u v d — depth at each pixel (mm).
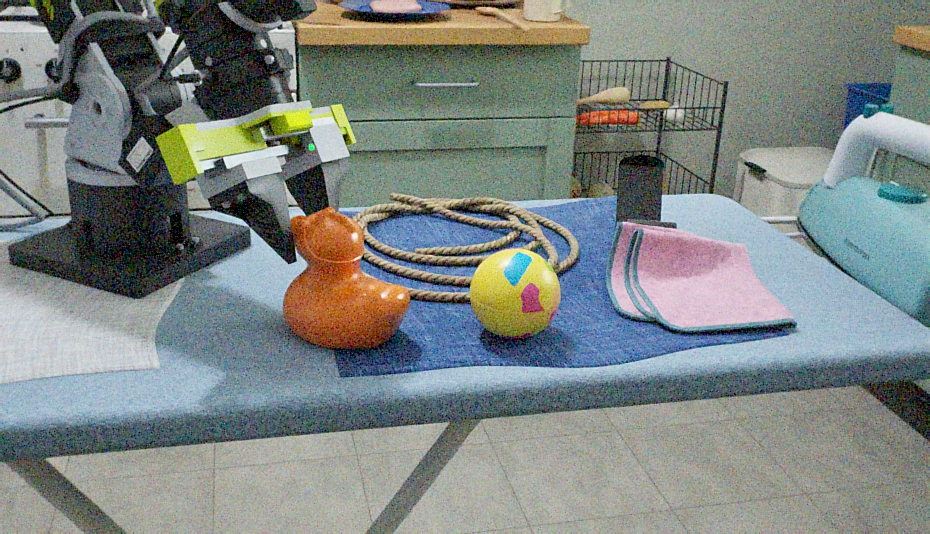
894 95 2194
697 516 1941
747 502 1990
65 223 884
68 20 726
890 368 698
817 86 2839
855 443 2216
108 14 733
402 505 905
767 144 2875
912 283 769
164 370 633
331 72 1932
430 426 2224
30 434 572
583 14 2601
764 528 1911
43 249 780
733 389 674
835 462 2140
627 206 905
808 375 684
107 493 1946
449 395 626
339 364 647
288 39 1882
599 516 1930
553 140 2092
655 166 907
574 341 691
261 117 640
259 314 717
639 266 779
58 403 590
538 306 659
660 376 658
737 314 723
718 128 2403
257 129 643
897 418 2328
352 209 947
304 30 1851
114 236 764
